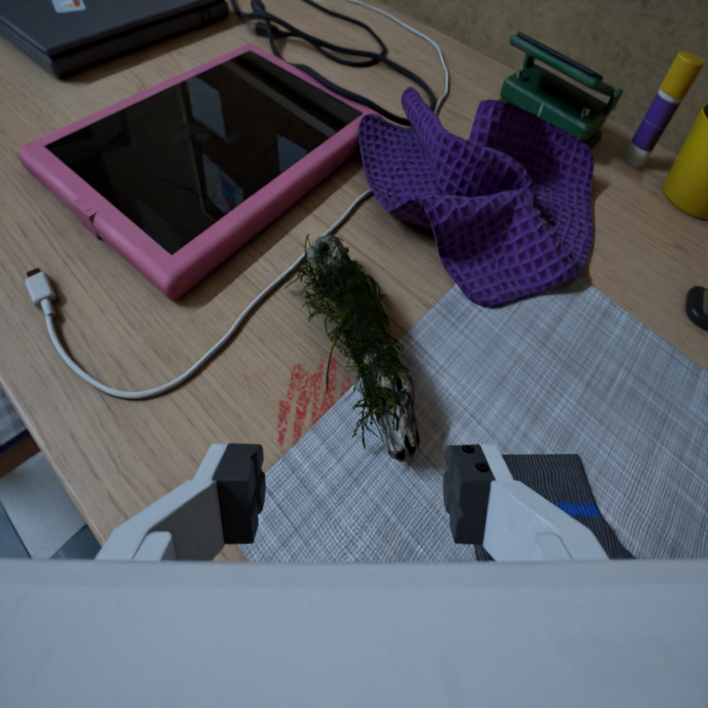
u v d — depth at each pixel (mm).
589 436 240
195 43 461
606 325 291
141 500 196
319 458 215
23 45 392
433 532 201
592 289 310
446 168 323
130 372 232
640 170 421
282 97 381
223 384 235
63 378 225
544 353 271
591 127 397
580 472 223
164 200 286
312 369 247
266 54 426
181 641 57
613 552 201
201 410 225
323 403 235
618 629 59
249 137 340
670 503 223
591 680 53
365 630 59
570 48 488
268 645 57
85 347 237
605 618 60
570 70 357
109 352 237
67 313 248
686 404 261
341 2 581
